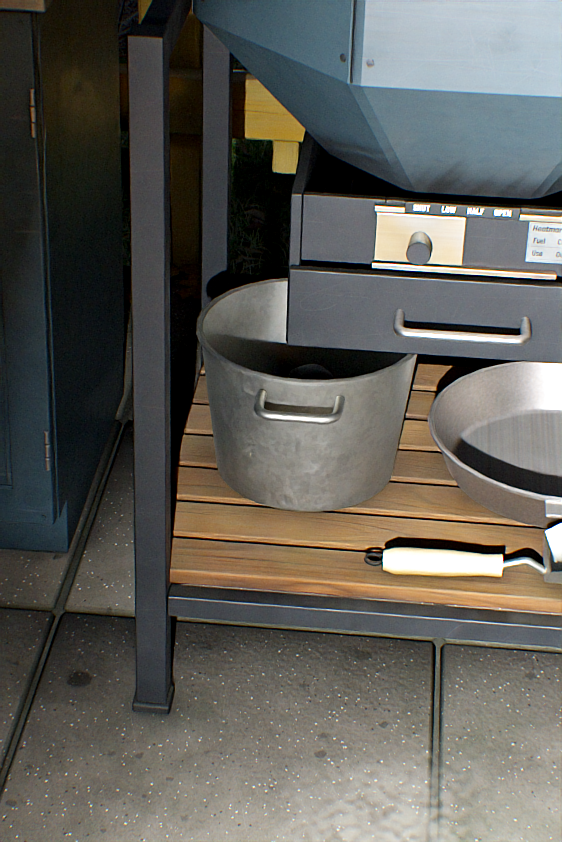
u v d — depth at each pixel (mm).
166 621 1870
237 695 1956
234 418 1932
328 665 2005
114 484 2312
